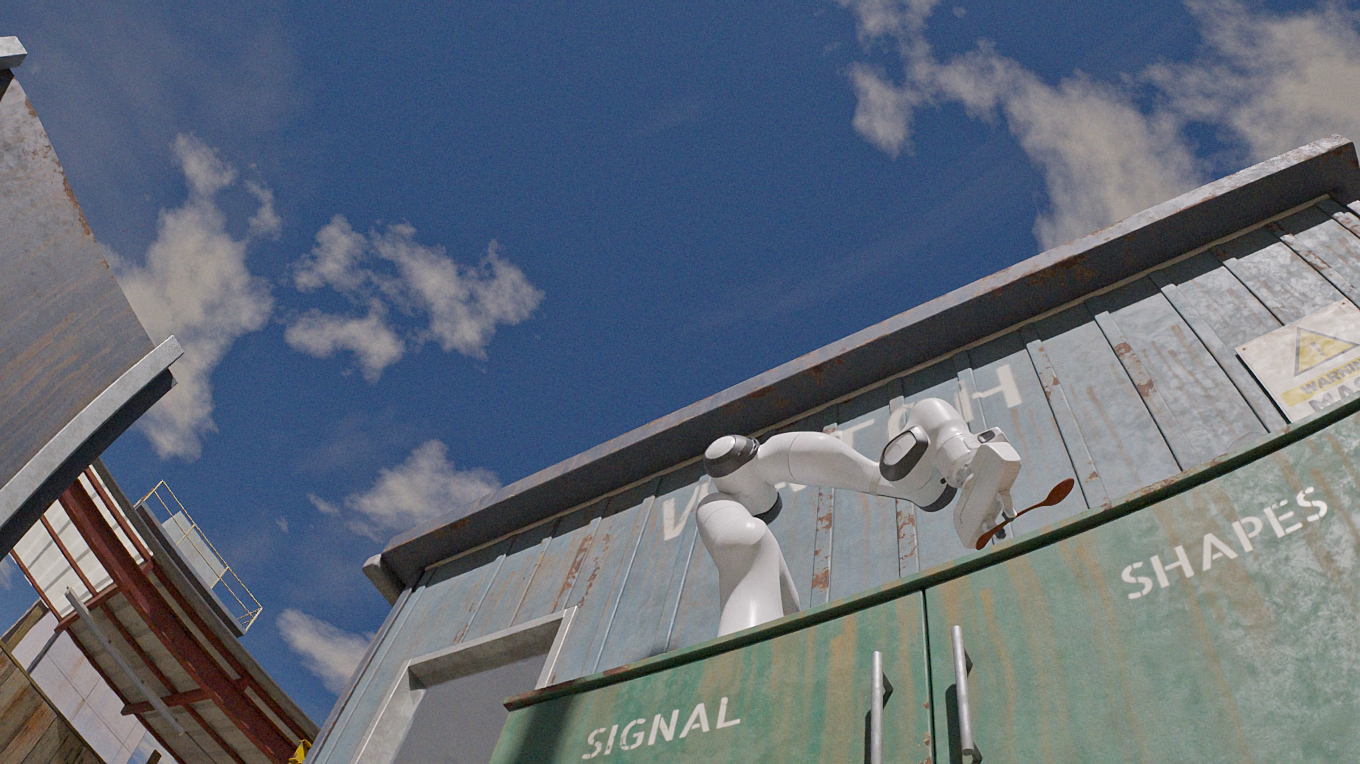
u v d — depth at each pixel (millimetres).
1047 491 1642
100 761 5355
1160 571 823
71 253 1586
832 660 996
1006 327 2278
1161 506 900
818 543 1910
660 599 2068
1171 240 2069
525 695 1249
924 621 971
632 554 2318
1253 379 1535
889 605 1025
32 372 1407
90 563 4847
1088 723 724
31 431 1371
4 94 1418
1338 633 614
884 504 1914
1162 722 674
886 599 1043
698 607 1956
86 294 1619
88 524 4082
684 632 1900
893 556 1741
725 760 942
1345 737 527
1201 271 1973
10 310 1367
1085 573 887
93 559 4798
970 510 1426
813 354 2498
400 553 3043
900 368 2389
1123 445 1621
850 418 2336
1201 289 1908
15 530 1260
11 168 1414
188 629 4535
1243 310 1737
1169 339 1821
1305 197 1914
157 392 1785
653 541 2334
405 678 2406
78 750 5177
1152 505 910
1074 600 865
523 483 2871
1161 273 2063
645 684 1143
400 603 2874
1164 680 711
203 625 4694
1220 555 788
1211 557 794
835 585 1762
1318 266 1671
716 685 1066
